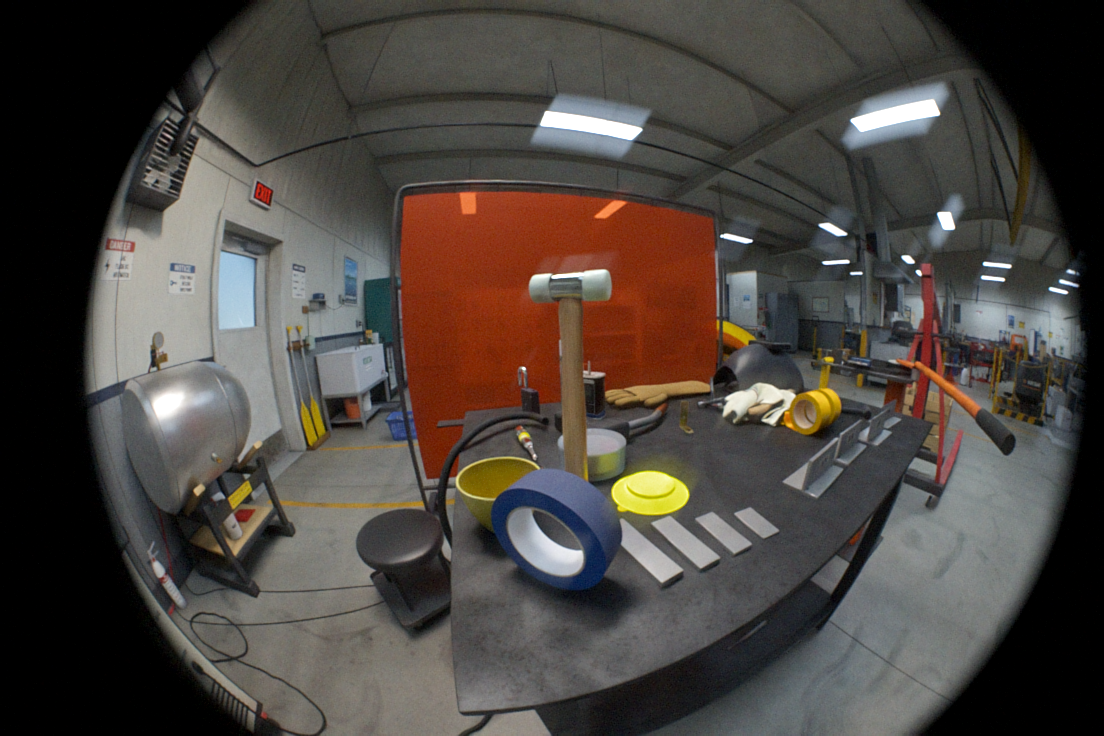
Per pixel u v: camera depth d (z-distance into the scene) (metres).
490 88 2.765
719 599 0.207
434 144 3.770
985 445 1.098
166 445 0.283
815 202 5.711
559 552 0.268
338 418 2.807
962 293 5.272
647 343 1.623
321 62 1.126
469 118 3.295
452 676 0.582
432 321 1.257
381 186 4.306
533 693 0.126
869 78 1.289
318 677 0.339
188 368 0.530
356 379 2.723
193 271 0.674
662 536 0.306
